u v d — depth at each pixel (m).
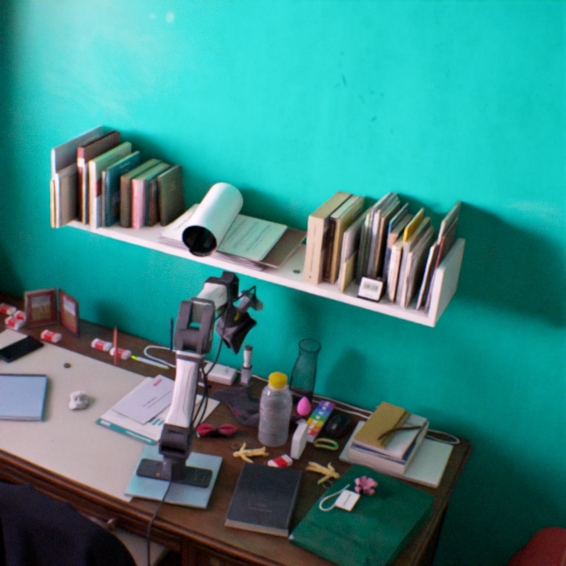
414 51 2.400
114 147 2.835
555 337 2.559
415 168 2.535
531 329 2.581
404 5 2.358
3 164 3.135
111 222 2.779
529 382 2.649
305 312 2.869
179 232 2.688
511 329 2.607
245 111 2.677
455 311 2.658
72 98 2.905
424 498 2.442
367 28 2.426
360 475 2.514
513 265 2.528
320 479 2.571
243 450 2.628
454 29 2.331
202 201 2.861
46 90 2.935
